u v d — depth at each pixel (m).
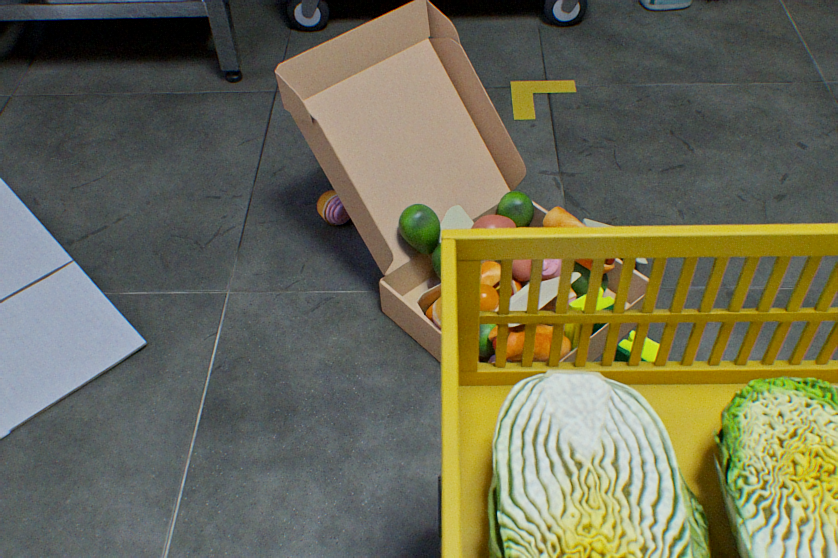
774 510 0.642
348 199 1.288
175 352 1.339
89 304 1.403
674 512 0.655
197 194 1.602
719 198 1.545
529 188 1.582
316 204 1.571
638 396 0.722
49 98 1.840
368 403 1.260
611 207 1.538
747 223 1.497
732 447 0.685
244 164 1.660
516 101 1.772
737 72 1.819
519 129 1.707
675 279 1.410
